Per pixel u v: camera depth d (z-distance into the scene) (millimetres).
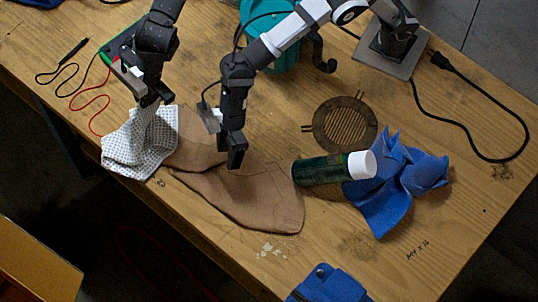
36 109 2865
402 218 1974
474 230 1961
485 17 1975
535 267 2767
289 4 2011
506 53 2022
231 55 1804
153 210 2736
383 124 2068
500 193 1996
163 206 2725
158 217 2930
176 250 2884
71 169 3003
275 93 2104
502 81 2119
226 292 2825
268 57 1781
